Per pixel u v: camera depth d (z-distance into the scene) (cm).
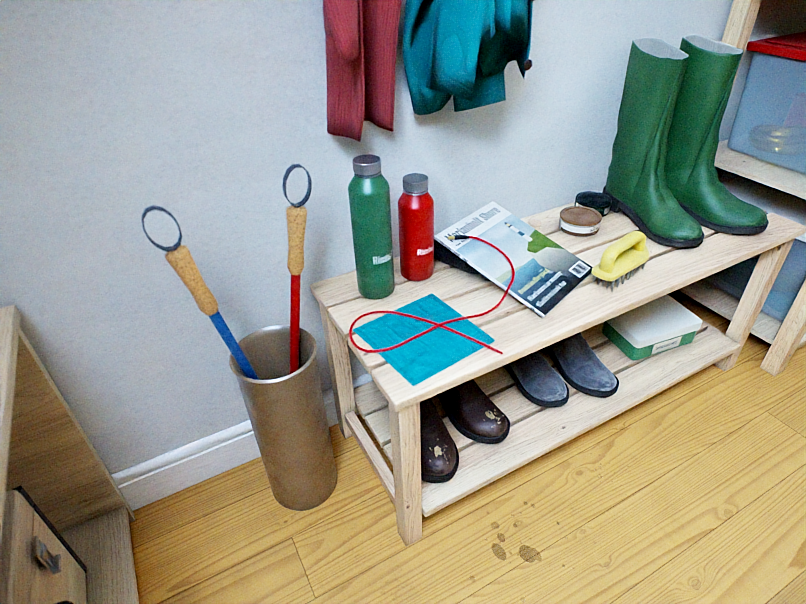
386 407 125.8
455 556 106.0
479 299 100.8
